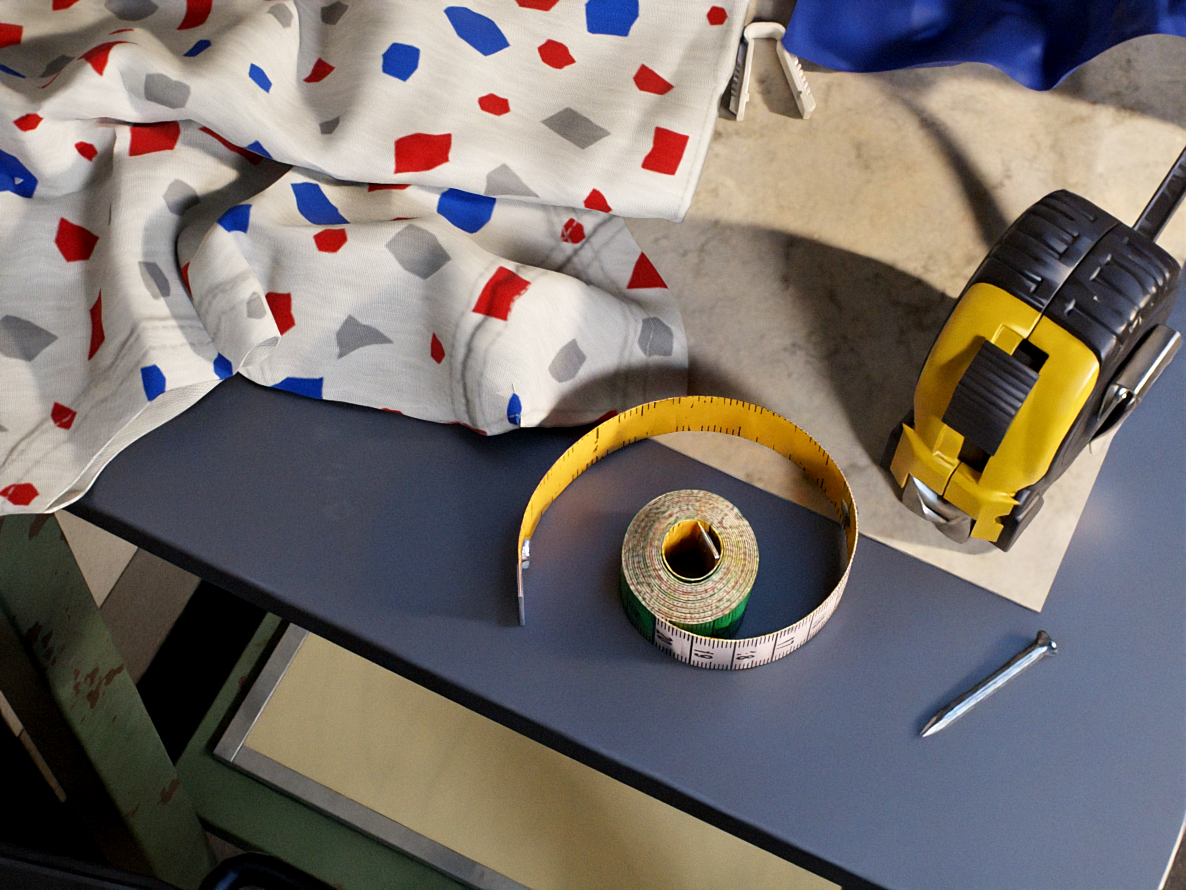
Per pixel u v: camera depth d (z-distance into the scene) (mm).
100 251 547
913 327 548
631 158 555
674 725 496
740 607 495
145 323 522
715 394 537
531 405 511
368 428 532
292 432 531
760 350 544
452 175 546
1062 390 473
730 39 584
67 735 893
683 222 562
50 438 526
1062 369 473
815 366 542
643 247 558
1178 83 588
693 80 579
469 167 545
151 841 1032
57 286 546
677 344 538
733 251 558
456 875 1077
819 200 566
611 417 528
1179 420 538
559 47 583
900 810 487
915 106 582
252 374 535
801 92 577
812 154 573
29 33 578
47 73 575
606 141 557
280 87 555
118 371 525
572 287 526
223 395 536
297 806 1102
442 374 522
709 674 503
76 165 549
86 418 526
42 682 835
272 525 519
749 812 486
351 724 1116
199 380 525
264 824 1097
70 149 547
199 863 1122
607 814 1095
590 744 494
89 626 850
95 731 903
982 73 588
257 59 550
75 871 578
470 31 574
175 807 1046
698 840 1090
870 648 506
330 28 583
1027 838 484
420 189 555
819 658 505
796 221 563
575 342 528
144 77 535
